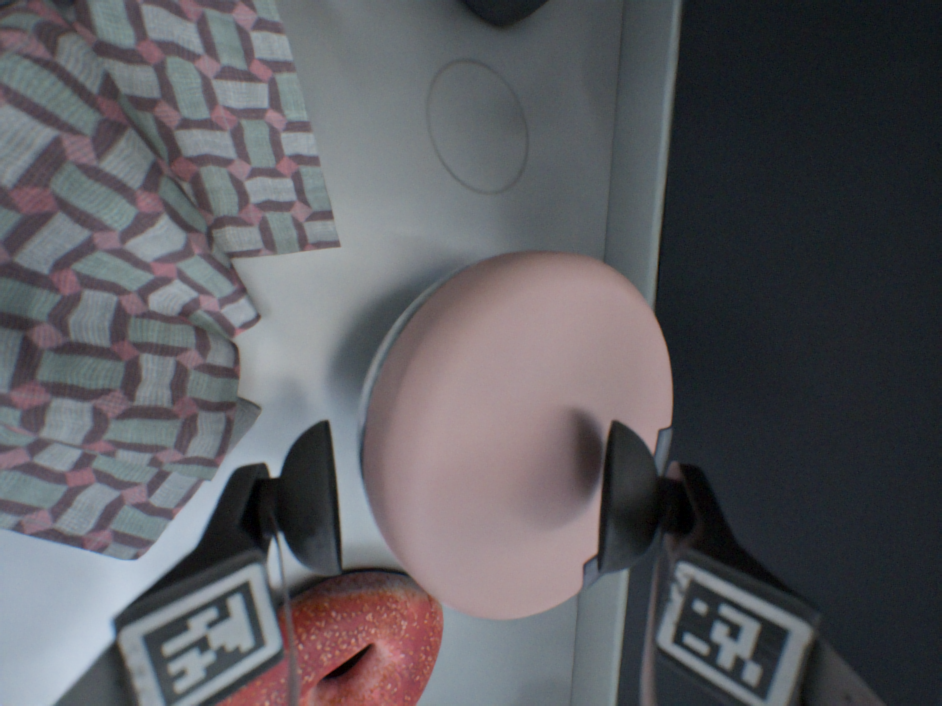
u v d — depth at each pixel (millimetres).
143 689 51
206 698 56
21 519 102
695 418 182
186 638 55
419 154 153
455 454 84
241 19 114
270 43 119
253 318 124
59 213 80
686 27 179
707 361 176
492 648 214
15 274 80
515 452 94
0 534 101
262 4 117
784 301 149
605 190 217
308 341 138
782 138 148
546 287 94
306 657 128
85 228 86
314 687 142
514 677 228
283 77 122
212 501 128
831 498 139
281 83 122
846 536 136
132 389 98
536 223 192
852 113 130
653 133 196
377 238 147
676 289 188
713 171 171
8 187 73
